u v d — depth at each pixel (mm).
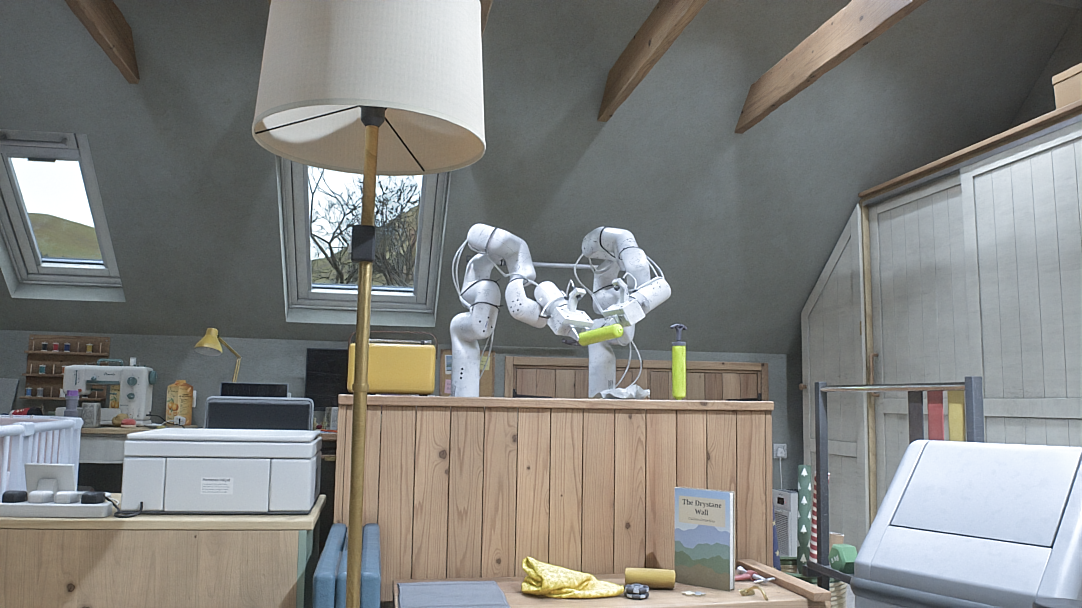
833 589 2320
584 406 2162
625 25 3316
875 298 3990
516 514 2110
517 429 2143
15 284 3927
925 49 3550
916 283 3691
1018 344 3027
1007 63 3647
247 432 2088
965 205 3336
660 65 3461
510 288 2528
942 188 3524
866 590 1281
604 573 2138
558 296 2471
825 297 4365
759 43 3442
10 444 3221
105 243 3896
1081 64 2892
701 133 3724
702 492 1978
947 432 3439
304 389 4295
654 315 4514
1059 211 2854
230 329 4208
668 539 2184
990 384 3163
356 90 1158
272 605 1833
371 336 4365
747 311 4583
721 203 4022
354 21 1177
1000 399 3096
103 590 1763
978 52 3590
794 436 4832
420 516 2060
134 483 1871
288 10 1218
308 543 1934
